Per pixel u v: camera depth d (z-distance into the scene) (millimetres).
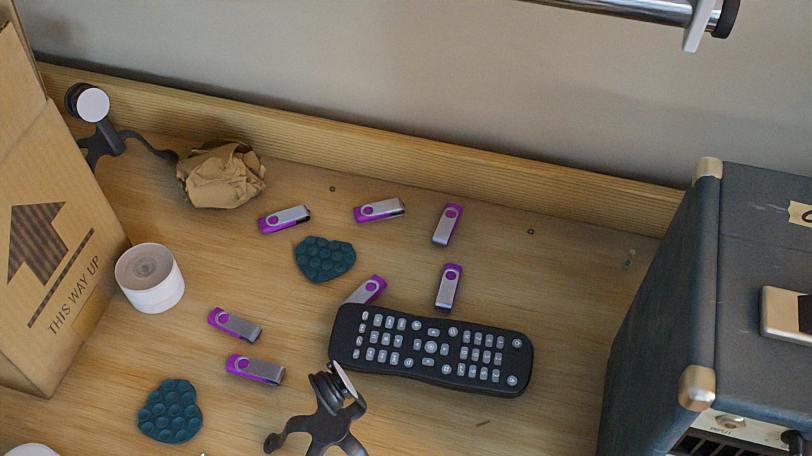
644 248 815
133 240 823
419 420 700
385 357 709
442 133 835
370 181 872
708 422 442
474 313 768
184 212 846
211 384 723
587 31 674
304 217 833
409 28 727
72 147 658
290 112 842
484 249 815
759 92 677
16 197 603
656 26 651
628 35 666
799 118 688
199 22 798
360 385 721
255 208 849
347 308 733
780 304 420
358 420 701
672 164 778
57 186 650
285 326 760
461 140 836
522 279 792
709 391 398
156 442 689
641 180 809
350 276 795
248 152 843
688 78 686
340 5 727
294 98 855
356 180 873
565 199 810
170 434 685
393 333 720
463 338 713
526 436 691
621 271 797
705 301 430
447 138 839
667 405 436
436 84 777
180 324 761
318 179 874
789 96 672
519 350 707
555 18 672
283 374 723
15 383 696
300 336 753
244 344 748
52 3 837
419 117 824
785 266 445
